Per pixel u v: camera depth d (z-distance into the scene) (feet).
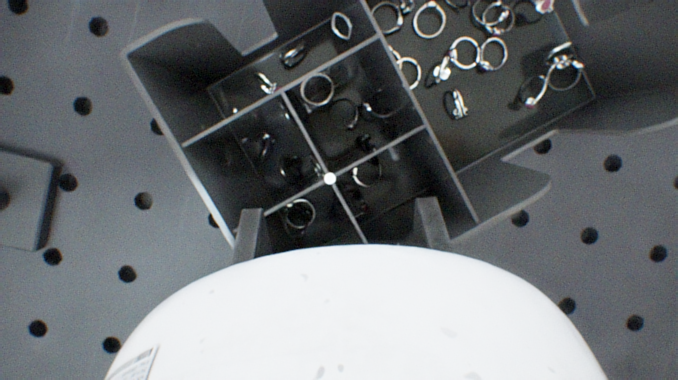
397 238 0.823
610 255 1.059
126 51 0.651
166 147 1.007
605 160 1.075
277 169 1.005
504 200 0.730
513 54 0.991
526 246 1.052
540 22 0.986
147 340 0.198
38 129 0.996
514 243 1.051
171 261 1.035
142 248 1.030
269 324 0.175
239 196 0.813
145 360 0.185
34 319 1.041
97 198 1.015
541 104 1.005
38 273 1.030
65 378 1.058
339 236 1.025
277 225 0.954
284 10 0.802
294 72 0.984
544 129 0.984
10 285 1.031
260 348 0.167
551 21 0.986
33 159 0.967
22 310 1.038
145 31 0.979
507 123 1.007
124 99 0.993
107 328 1.048
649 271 1.066
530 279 1.061
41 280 1.032
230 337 0.174
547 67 0.996
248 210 0.307
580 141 1.029
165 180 1.015
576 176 1.037
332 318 0.172
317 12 0.899
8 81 1.019
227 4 0.977
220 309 0.189
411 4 0.925
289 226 1.020
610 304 1.072
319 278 0.191
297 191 0.747
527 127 1.009
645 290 1.071
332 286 0.186
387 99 0.882
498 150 1.012
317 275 0.193
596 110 0.920
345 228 1.023
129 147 1.005
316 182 0.714
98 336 1.049
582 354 0.193
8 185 0.968
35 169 0.966
